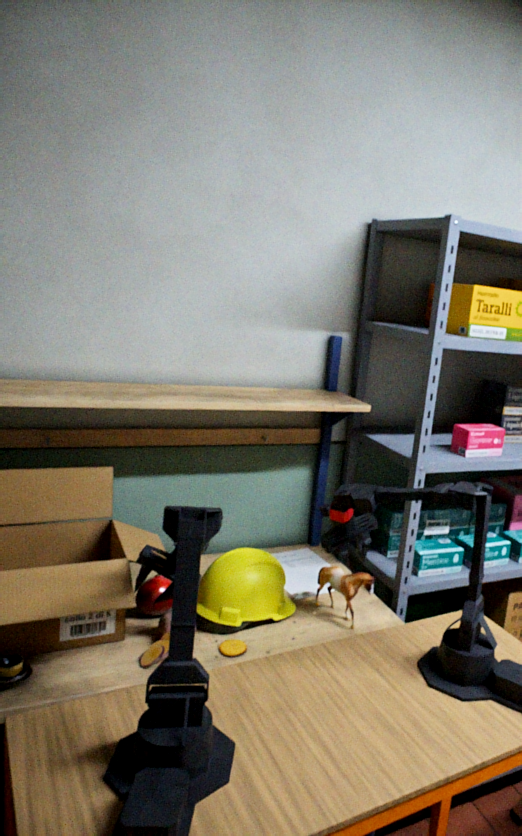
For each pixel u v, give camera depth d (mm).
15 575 1333
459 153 2167
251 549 1697
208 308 1852
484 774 1225
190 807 1009
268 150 1839
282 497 2116
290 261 1947
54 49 1527
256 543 2105
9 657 1320
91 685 1330
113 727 1171
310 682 1379
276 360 1996
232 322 1898
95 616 1453
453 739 1260
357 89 1933
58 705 1208
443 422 2394
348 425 2155
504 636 1679
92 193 1636
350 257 2047
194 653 1487
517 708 1372
